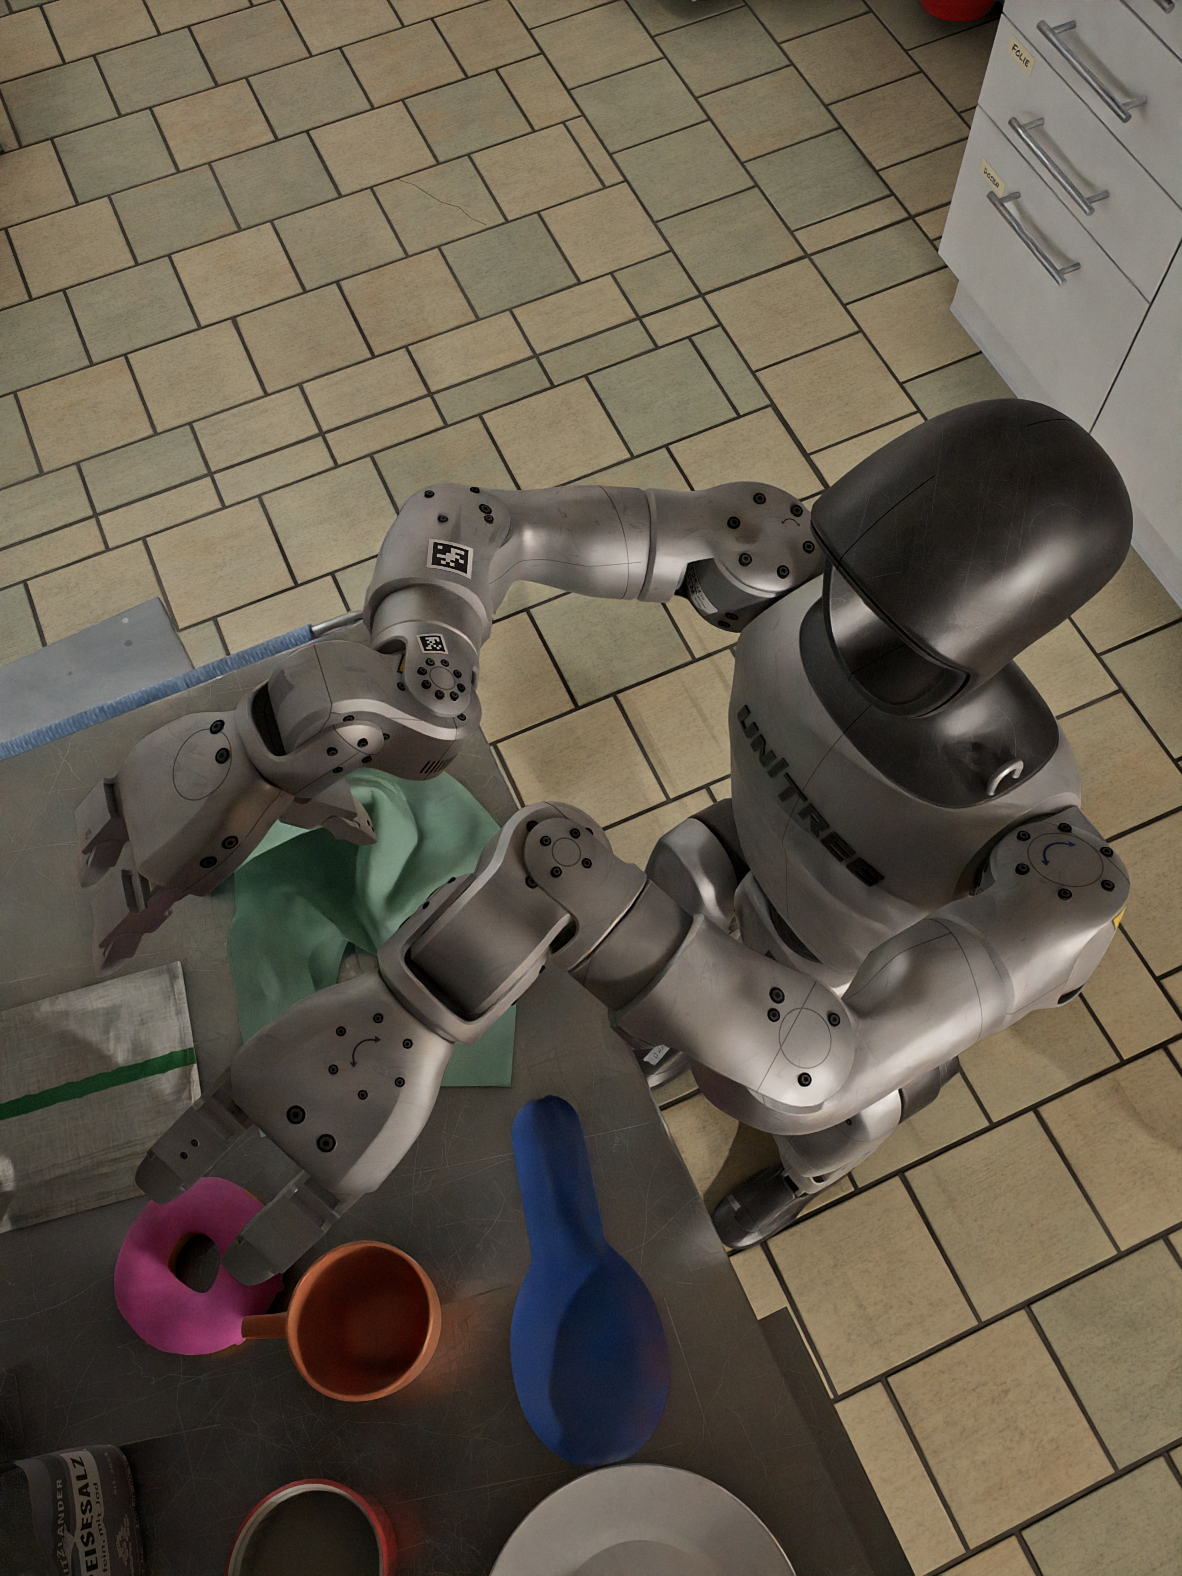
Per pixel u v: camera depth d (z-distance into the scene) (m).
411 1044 0.555
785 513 0.758
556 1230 0.809
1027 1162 1.693
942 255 2.163
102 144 2.575
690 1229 0.815
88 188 2.524
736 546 0.748
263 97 2.618
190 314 2.377
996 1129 1.712
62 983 0.898
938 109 2.538
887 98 2.556
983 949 0.628
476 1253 0.813
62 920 0.918
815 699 0.724
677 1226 0.816
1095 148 1.731
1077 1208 1.667
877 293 2.345
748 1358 0.783
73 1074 0.866
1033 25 1.751
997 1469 1.546
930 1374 1.591
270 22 2.715
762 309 2.337
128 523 2.181
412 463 2.215
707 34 2.654
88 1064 0.869
